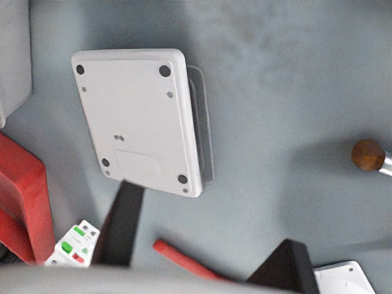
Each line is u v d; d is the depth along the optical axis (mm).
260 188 289
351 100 214
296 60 217
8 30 274
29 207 418
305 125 240
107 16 262
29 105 375
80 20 275
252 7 210
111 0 252
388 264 271
